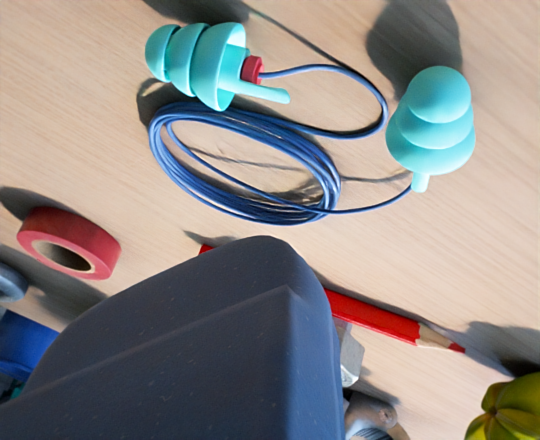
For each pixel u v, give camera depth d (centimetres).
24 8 26.2
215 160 31.7
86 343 7.8
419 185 24.2
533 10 19.1
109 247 44.0
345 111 25.6
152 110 29.6
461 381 47.9
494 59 21.1
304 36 22.8
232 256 7.9
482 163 25.8
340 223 33.3
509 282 33.2
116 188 37.7
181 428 5.1
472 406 52.1
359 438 74.2
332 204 30.0
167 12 23.8
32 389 7.5
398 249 33.8
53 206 42.9
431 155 21.7
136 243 44.1
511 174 25.8
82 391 6.5
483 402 41.7
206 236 39.6
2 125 35.3
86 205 41.1
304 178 30.7
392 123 22.5
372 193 30.0
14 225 48.3
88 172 37.0
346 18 21.5
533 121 22.9
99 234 43.3
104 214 41.5
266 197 33.3
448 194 28.3
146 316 7.7
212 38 21.7
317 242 35.9
